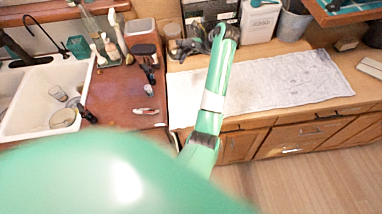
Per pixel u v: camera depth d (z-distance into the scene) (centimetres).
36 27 104.7
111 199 6.4
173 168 7.1
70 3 95.3
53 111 117.4
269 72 100.1
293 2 107.4
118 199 6.4
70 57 112.9
